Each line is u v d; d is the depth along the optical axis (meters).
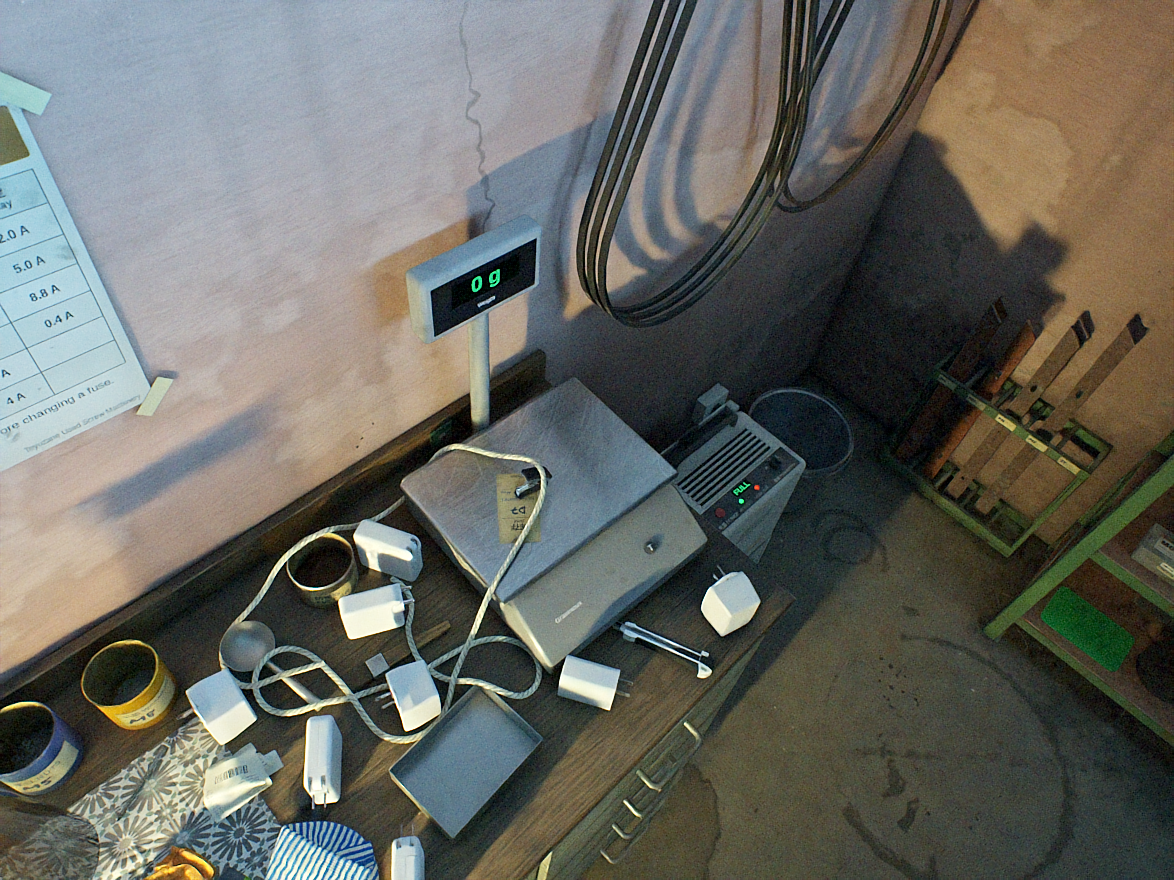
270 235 0.848
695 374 1.968
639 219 1.344
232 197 0.790
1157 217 1.704
